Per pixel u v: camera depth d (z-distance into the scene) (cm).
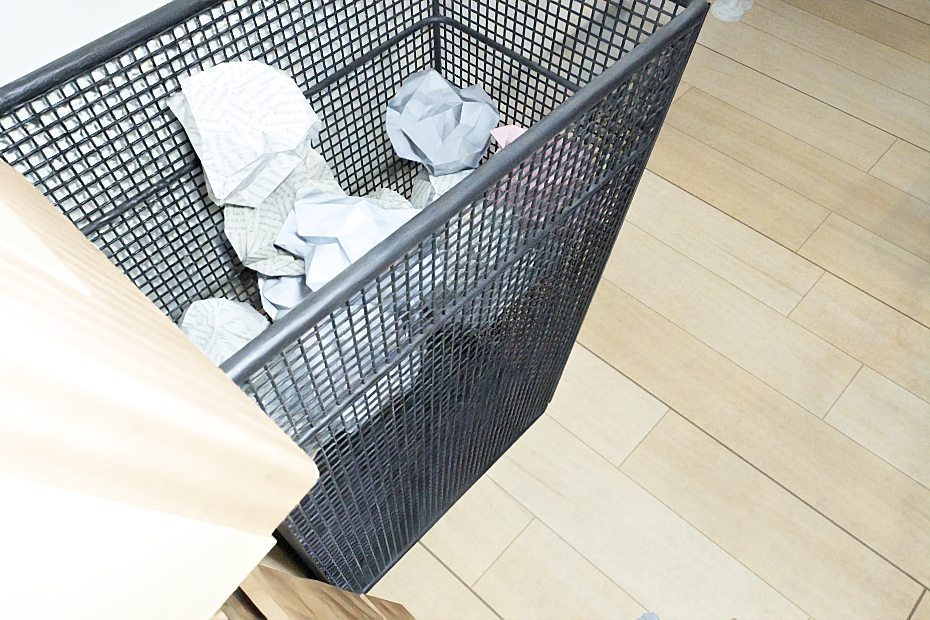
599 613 51.2
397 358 31.3
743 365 62.4
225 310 40.0
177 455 9.9
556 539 54.2
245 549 12.7
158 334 12.7
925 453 57.7
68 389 7.9
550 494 56.1
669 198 73.5
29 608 9.4
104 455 8.9
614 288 67.2
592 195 37.6
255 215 38.0
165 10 33.2
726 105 81.4
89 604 10.3
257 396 24.6
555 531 54.5
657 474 57.0
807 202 73.0
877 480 56.5
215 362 39.5
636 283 67.5
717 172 75.5
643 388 61.3
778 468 57.1
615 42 82.9
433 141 43.5
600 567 53.0
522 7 55.9
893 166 75.7
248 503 12.0
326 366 27.2
